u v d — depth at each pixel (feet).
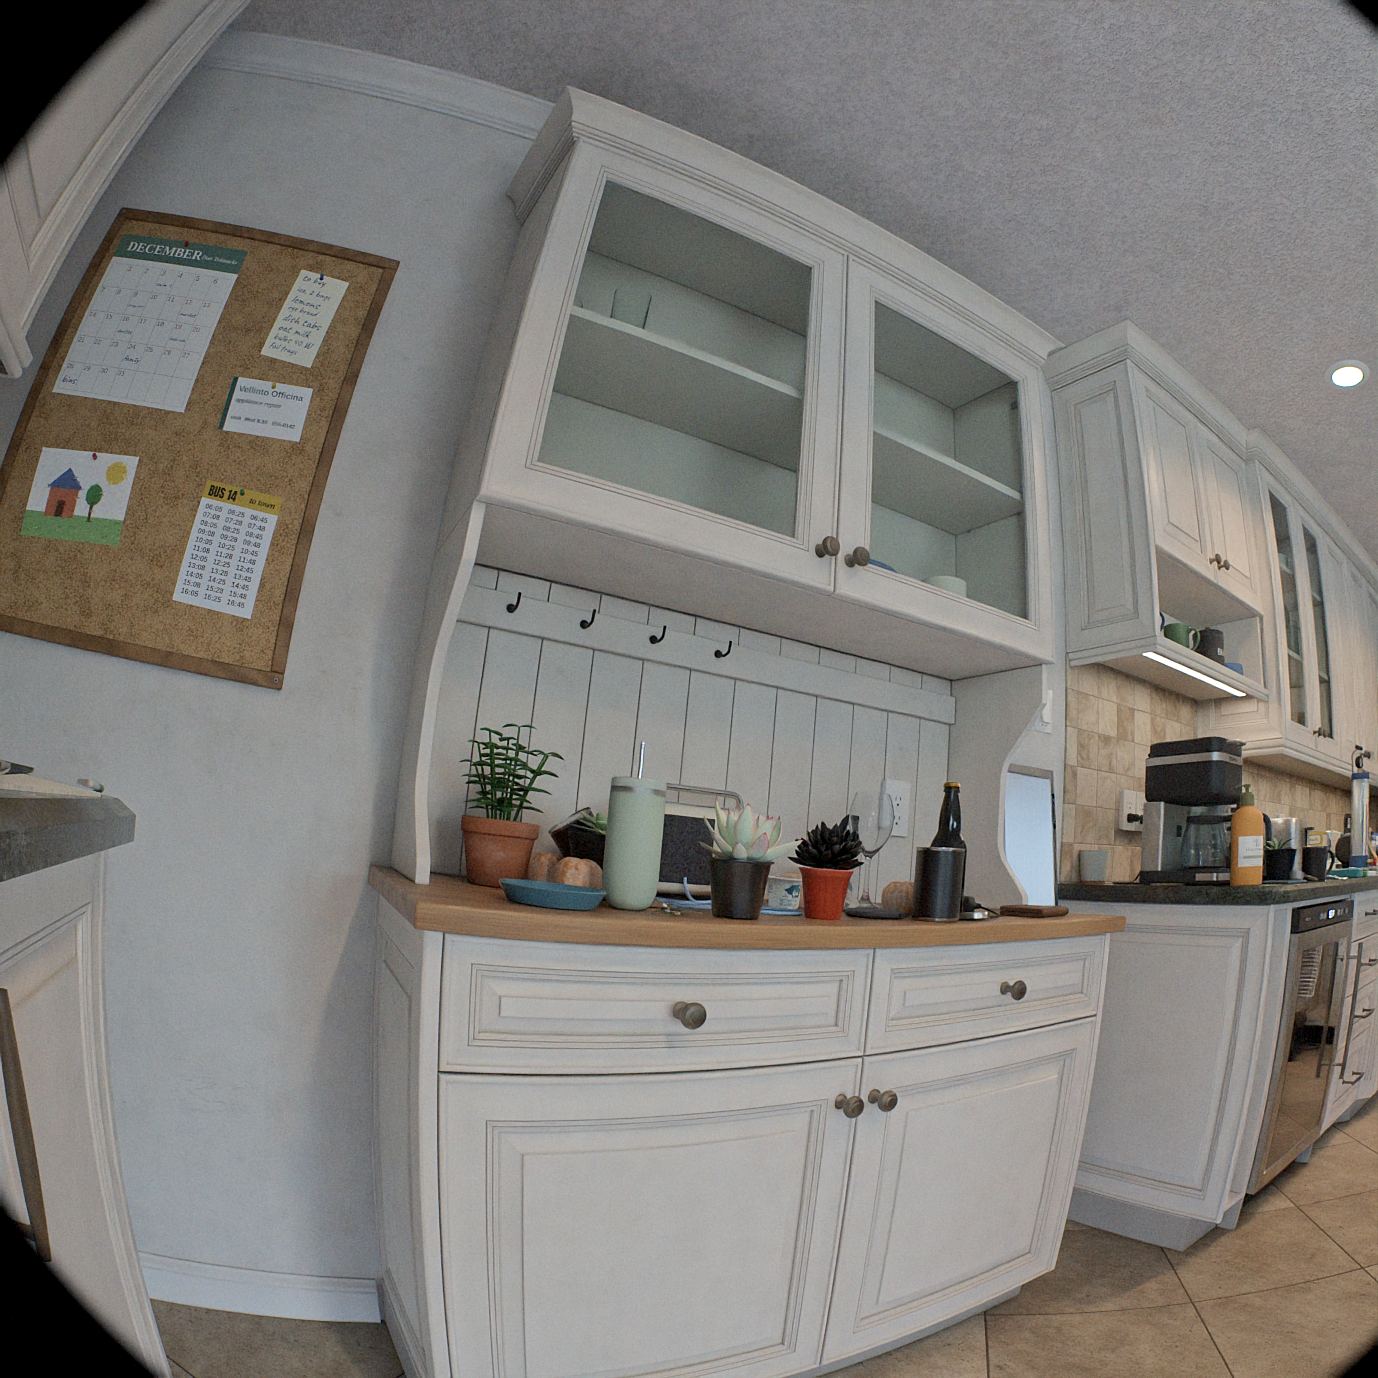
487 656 4.231
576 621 4.474
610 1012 2.870
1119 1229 4.990
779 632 5.151
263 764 3.554
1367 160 3.603
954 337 5.235
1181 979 5.304
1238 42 3.131
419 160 4.274
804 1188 3.219
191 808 3.311
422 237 4.266
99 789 1.887
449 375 4.309
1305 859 5.956
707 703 4.910
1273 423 7.515
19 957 1.119
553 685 4.412
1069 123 4.362
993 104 4.352
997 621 5.004
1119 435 6.713
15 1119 0.717
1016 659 5.267
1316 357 6.156
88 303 3.039
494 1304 2.391
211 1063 3.126
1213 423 7.496
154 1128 2.849
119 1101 2.771
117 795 3.090
